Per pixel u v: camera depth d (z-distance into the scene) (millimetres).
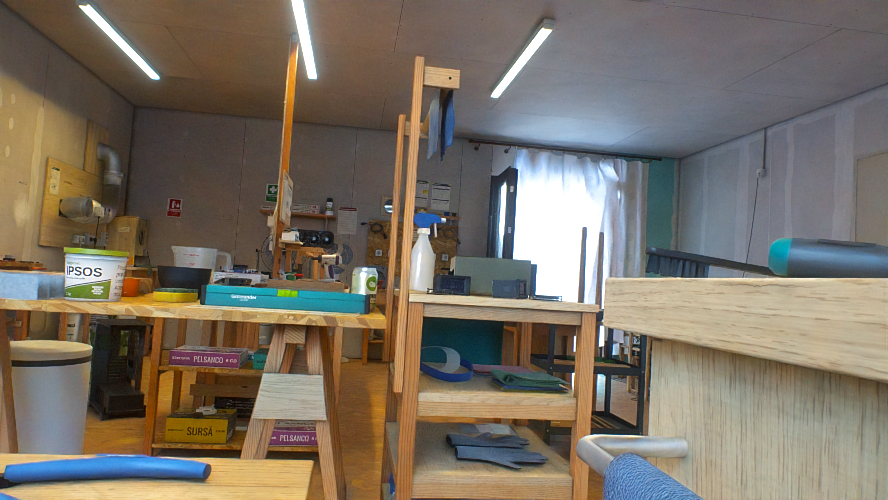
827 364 234
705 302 317
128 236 6006
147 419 2706
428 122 1777
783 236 5484
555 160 6959
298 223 6684
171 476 395
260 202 6638
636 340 6952
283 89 5586
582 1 3524
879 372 211
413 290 1811
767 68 4353
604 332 6509
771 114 5407
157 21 4207
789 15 3534
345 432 3502
